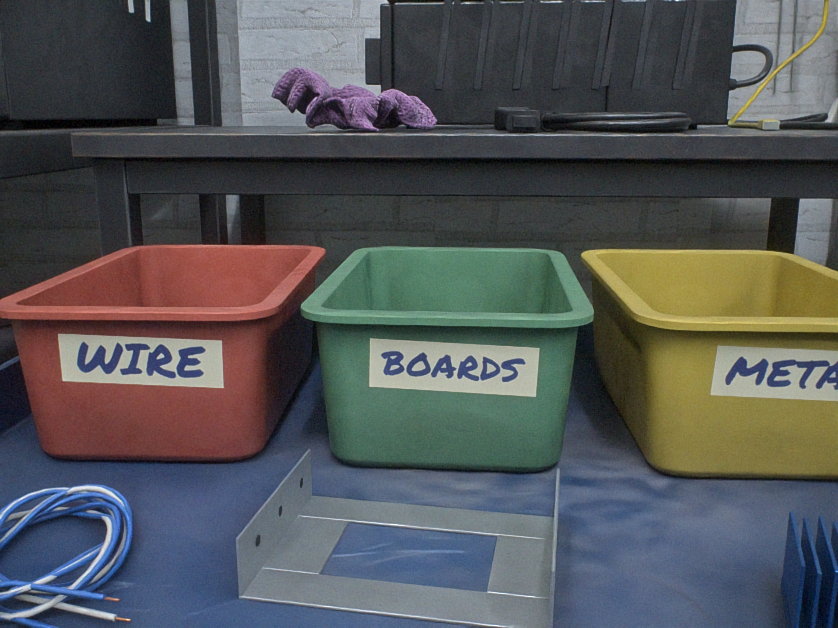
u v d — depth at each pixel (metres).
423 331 0.344
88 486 0.323
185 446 0.369
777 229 0.955
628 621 0.258
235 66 1.062
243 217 0.994
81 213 1.120
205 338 0.353
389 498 0.340
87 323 0.353
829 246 1.063
